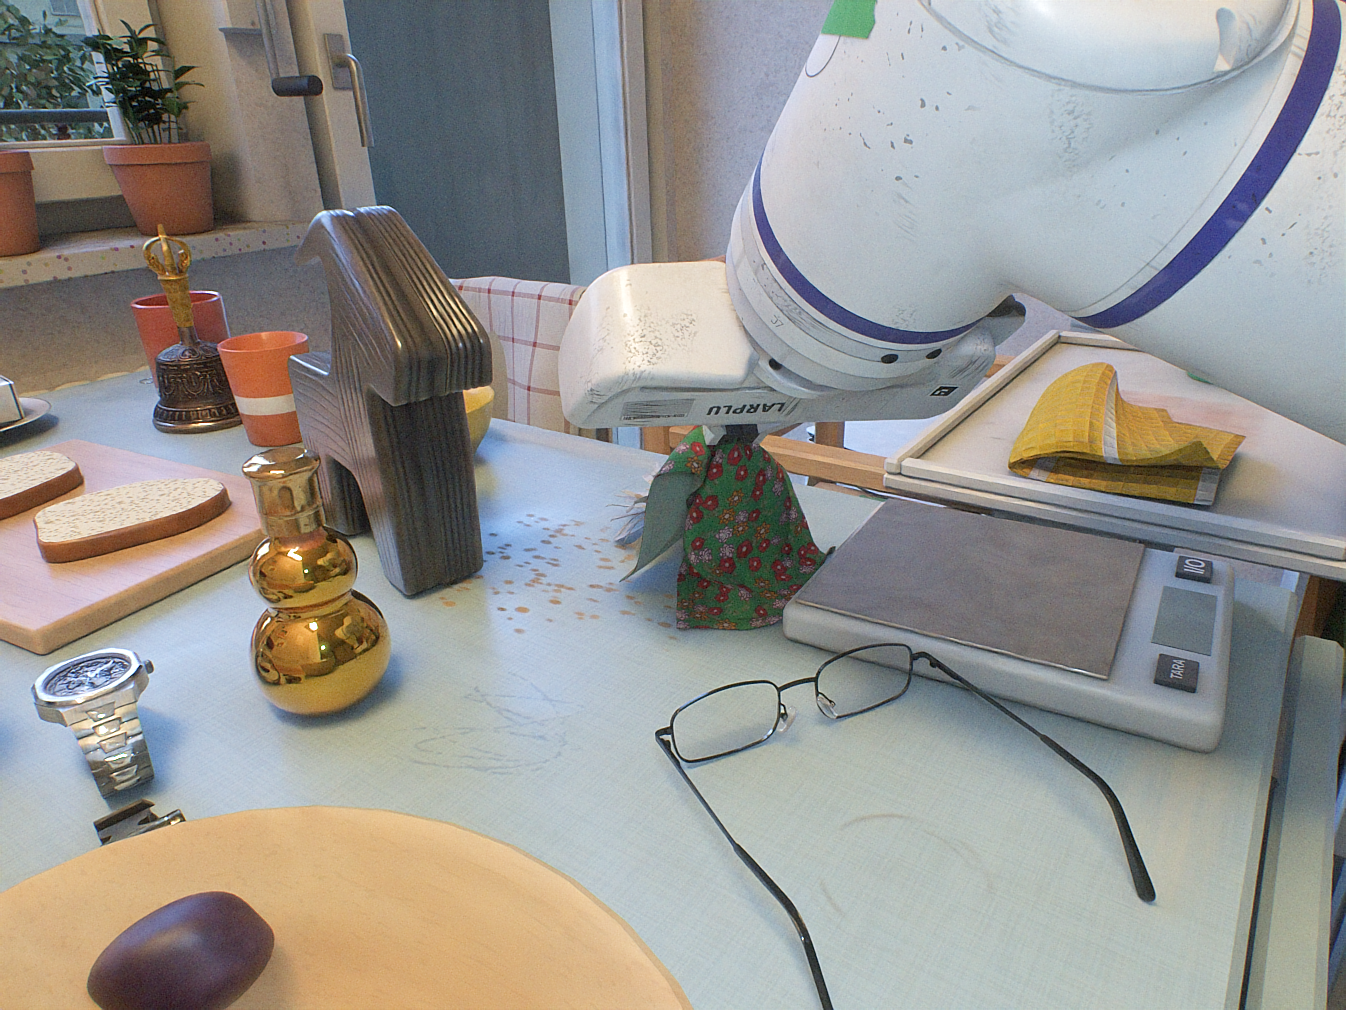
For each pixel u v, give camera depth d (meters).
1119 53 0.203
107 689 0.380
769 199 0.304
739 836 0.355
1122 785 0.376
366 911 0.283
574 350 0.395
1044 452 0.625
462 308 0.468
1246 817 0.358
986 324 0.412
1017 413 0.774
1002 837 0.351
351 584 0.419
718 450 0.499
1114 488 0.610
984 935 0.311
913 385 0.436
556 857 0.348
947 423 0.726
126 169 1.131
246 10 1.192
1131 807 0.364
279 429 0.779
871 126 0.248
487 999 0.267
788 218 0.295
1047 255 0.256
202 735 0.424
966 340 0.408
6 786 0.396
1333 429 0.285
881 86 0.239
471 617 0.514
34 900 0.263
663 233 2.090
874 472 0.704
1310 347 0.254
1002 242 0.257
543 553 0.585
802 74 0.283
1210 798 0.368
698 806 0.371
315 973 0.284
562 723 0.423
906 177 0.250
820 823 0.360
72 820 0.376
